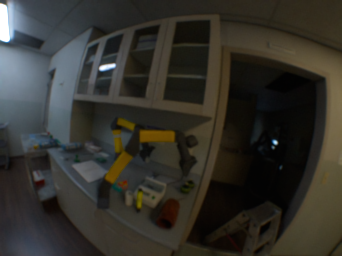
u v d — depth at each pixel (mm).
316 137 529
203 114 577
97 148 1208
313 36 381
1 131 995
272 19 516
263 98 2620
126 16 918
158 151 1044
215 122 858
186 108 611
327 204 340
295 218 485
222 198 1941
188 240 1013
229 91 2946
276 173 1580
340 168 323
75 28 1015
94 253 622
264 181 2628
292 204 593
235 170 2346
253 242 473
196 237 1059
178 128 973
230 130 2790
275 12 434
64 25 898
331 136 404
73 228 804
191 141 647
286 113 2684
